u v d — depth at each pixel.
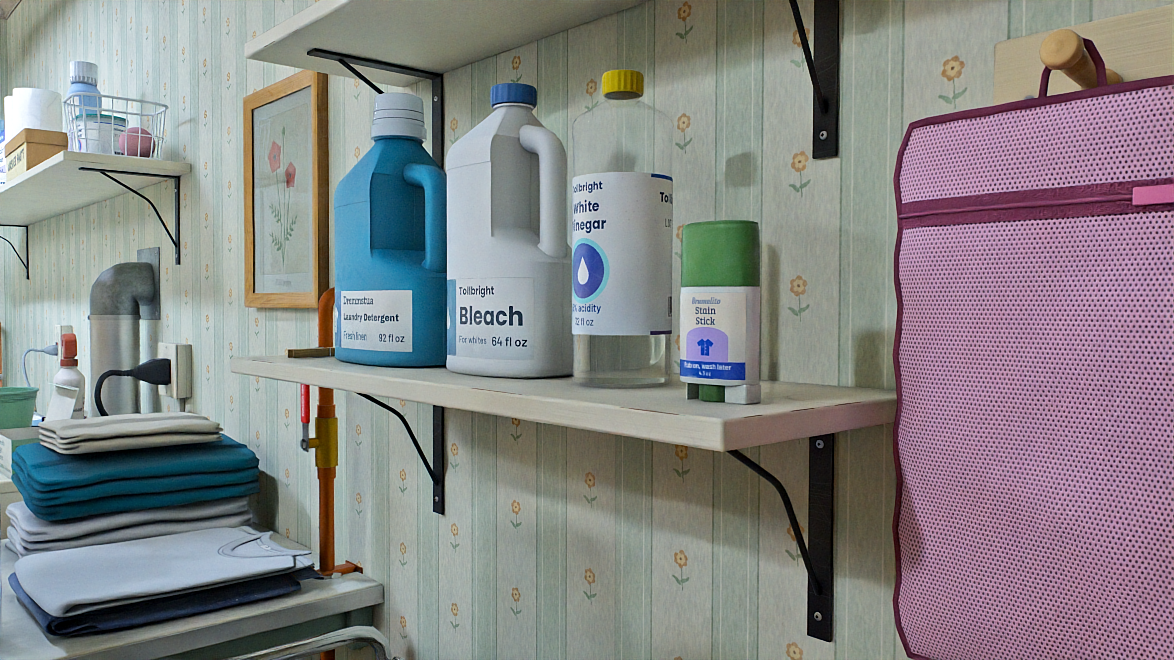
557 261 0.774
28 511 1.383
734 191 0.792
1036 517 0.525
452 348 0.819
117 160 1.772
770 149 0.763
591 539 0.945
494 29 0.954
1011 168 0.529
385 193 0.920
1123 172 0.485
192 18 1.848
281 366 0.955
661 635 0.870
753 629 0.786
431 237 0.896
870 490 0.697
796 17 0.688
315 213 1.381
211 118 1.776
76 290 2.655
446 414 1.151
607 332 0.679
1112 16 0.564
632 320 0.678
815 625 0.732
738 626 0.798
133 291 2.038
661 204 0.687
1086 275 0.503
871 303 0.694
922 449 0.580
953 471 0.565
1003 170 0.532
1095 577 0.501
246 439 1.668
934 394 0.571
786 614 0.759
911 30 0.665
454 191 0.812
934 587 0.579
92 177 1.948
